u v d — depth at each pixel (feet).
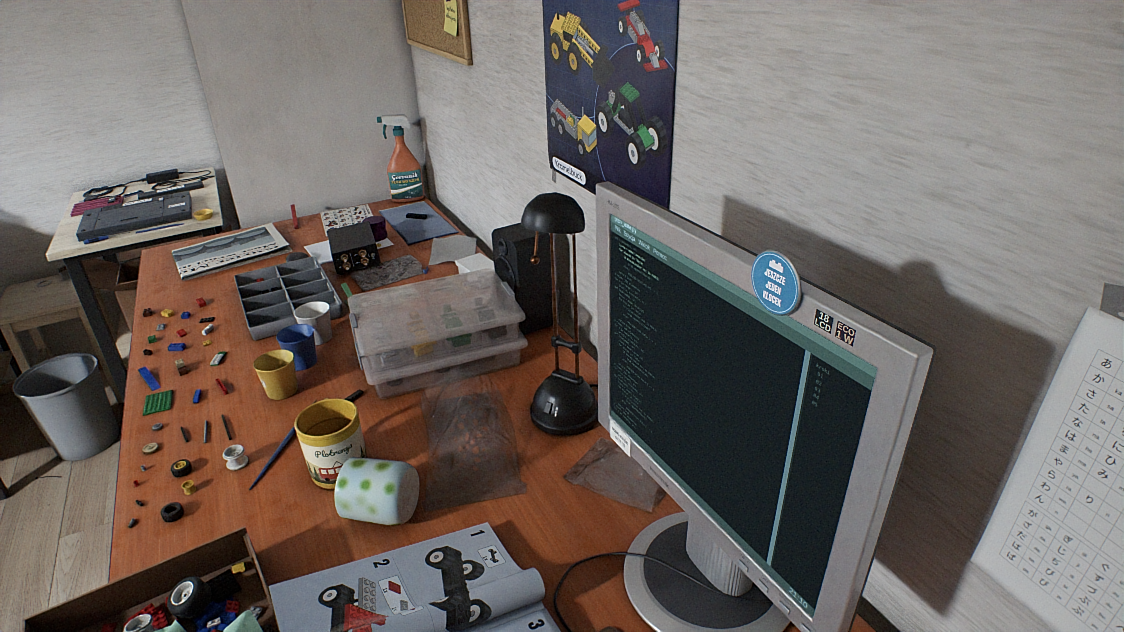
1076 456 1.748
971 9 1.742
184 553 2.766
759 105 2.564
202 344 4.602
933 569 2.352
